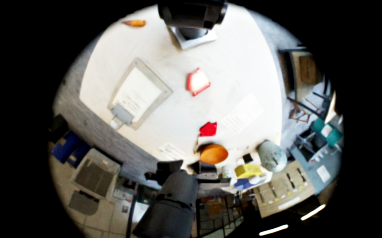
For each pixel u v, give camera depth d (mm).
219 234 5724
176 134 323
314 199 1493
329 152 757
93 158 1337
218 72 179
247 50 125
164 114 263
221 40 115
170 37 107
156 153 400
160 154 406
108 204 1950
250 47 117
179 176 124
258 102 232
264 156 325
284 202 1212
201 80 185
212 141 355
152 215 58
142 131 304
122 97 191
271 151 301
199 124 296
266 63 139
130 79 160
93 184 1150
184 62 159
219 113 268
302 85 542
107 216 1620
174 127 301
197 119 282
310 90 538
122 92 180
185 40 109
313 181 906
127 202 2664
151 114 259
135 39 92
